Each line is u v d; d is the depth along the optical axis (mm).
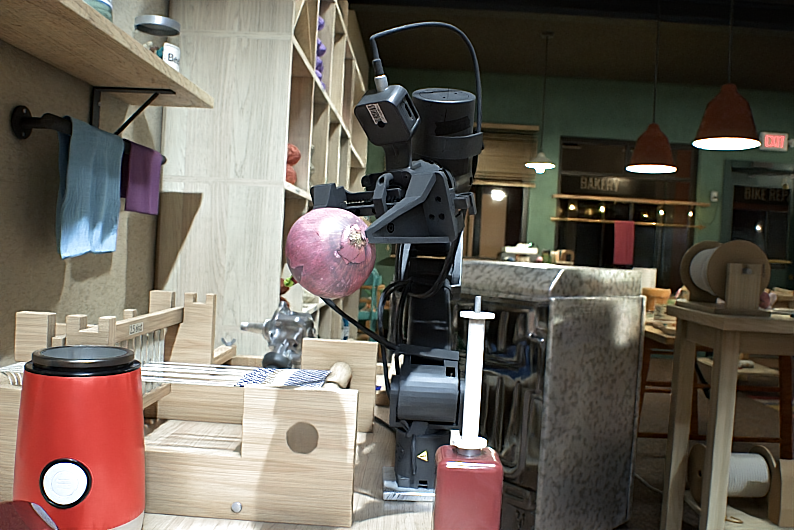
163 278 1581
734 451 3577
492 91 7363
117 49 969
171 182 1575
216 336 1583
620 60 6617
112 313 1372
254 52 1565
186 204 1576
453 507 487
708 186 7356
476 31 6011
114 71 1104
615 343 2308
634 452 2454
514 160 7356
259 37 1564
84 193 1061
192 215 1576
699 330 2173
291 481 630
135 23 1260
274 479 630
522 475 2133
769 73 6686
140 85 1201
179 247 1579
